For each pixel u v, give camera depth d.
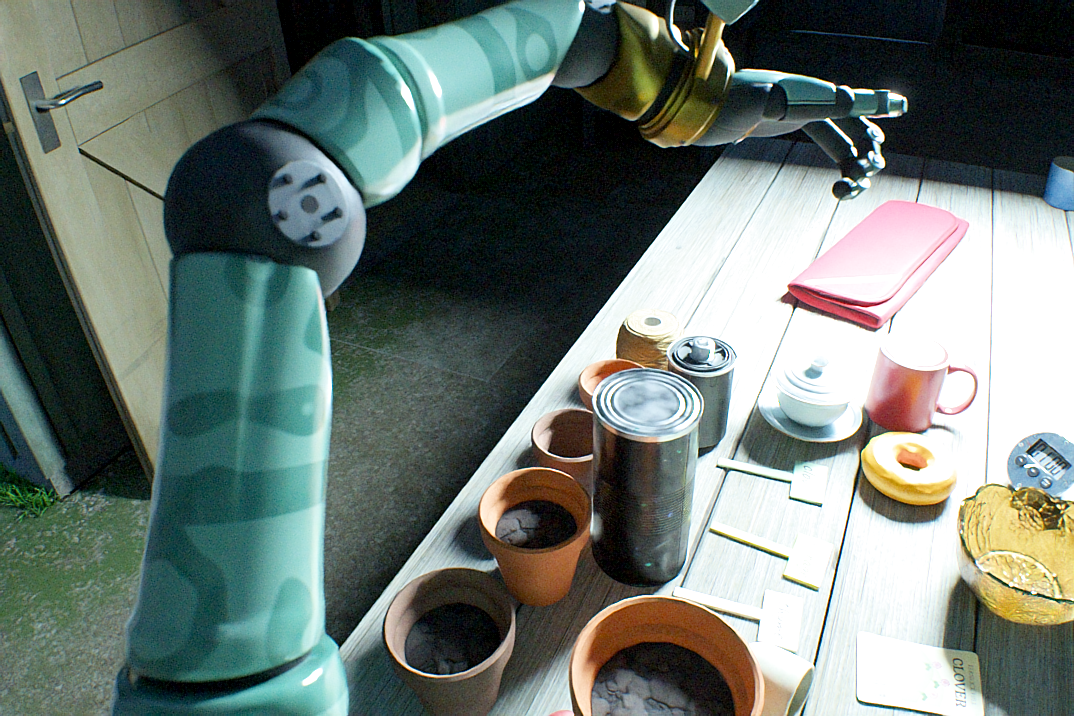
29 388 1.867
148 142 1.791
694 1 3.293
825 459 0.921
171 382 0.272
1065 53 4.812
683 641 0.622
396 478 2.039
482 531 0.724
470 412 2.248
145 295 1.865
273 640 0.260
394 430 2.198
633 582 0.782
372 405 2.296
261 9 2.147
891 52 5.154
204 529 0.258
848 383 0.921
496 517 0.768
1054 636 0.706
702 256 1.343
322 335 0.283
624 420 0.692
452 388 2.346
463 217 3.338
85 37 1.587
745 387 1.039
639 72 0.414
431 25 3.160
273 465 0.267
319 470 0.285
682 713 0.574
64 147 1.553
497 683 0.660
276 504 0.267
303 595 0.274
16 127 1.437
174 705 0.245
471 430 2.182
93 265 1.670
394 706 0.691
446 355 2.491
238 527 0.260
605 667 0.610
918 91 4.462
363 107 0.298
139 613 0.262
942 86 4.533
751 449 0.940
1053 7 4.829
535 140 4.106
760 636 0.727
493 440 2.143
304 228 0.274
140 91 1.744
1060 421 0.954
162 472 0.268
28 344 1.845
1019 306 1.171
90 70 1.592
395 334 2.606
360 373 2.432
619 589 0.782
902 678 0.682
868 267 1.216
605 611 0.608
